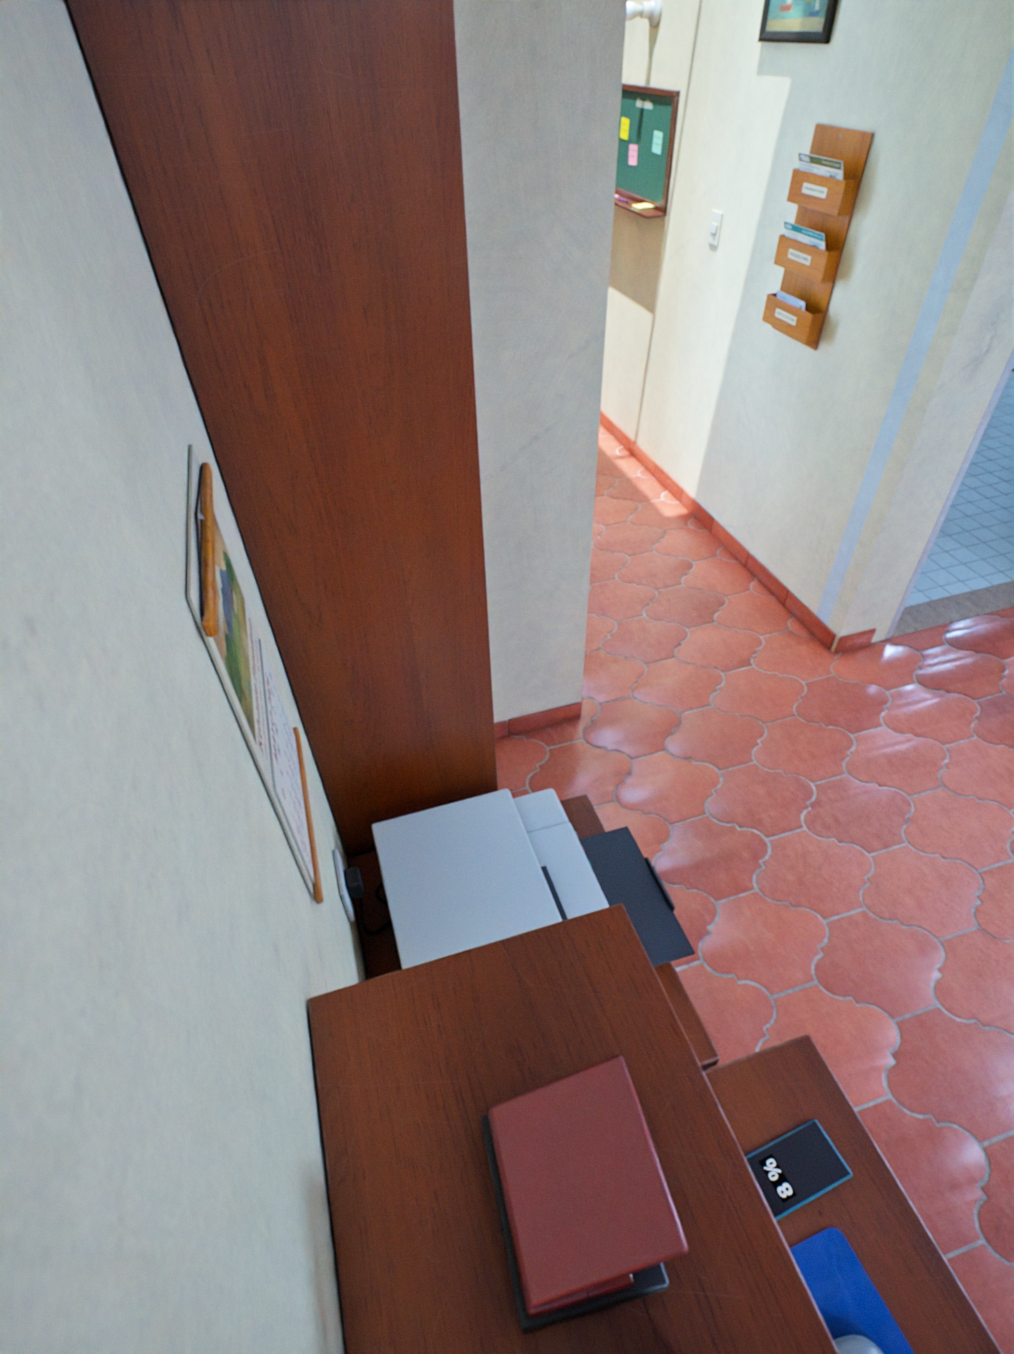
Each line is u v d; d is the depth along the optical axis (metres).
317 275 0.722
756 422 2.920
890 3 1.940
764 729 2.519
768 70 2.418
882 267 2.160
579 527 2.048
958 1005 1.813
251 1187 0.318
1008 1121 1.625
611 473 3.923
